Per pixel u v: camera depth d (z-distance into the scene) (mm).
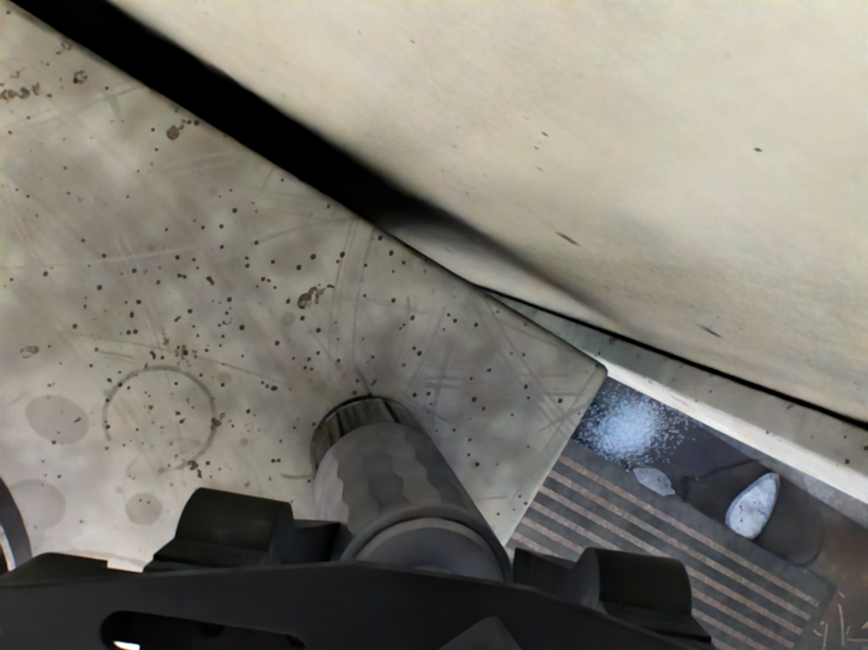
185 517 165
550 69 118
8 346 322
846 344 174
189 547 159
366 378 352
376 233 345
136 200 324
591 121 129
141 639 139
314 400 349
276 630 125
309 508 355
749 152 105
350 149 337
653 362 388
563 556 1373
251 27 212
